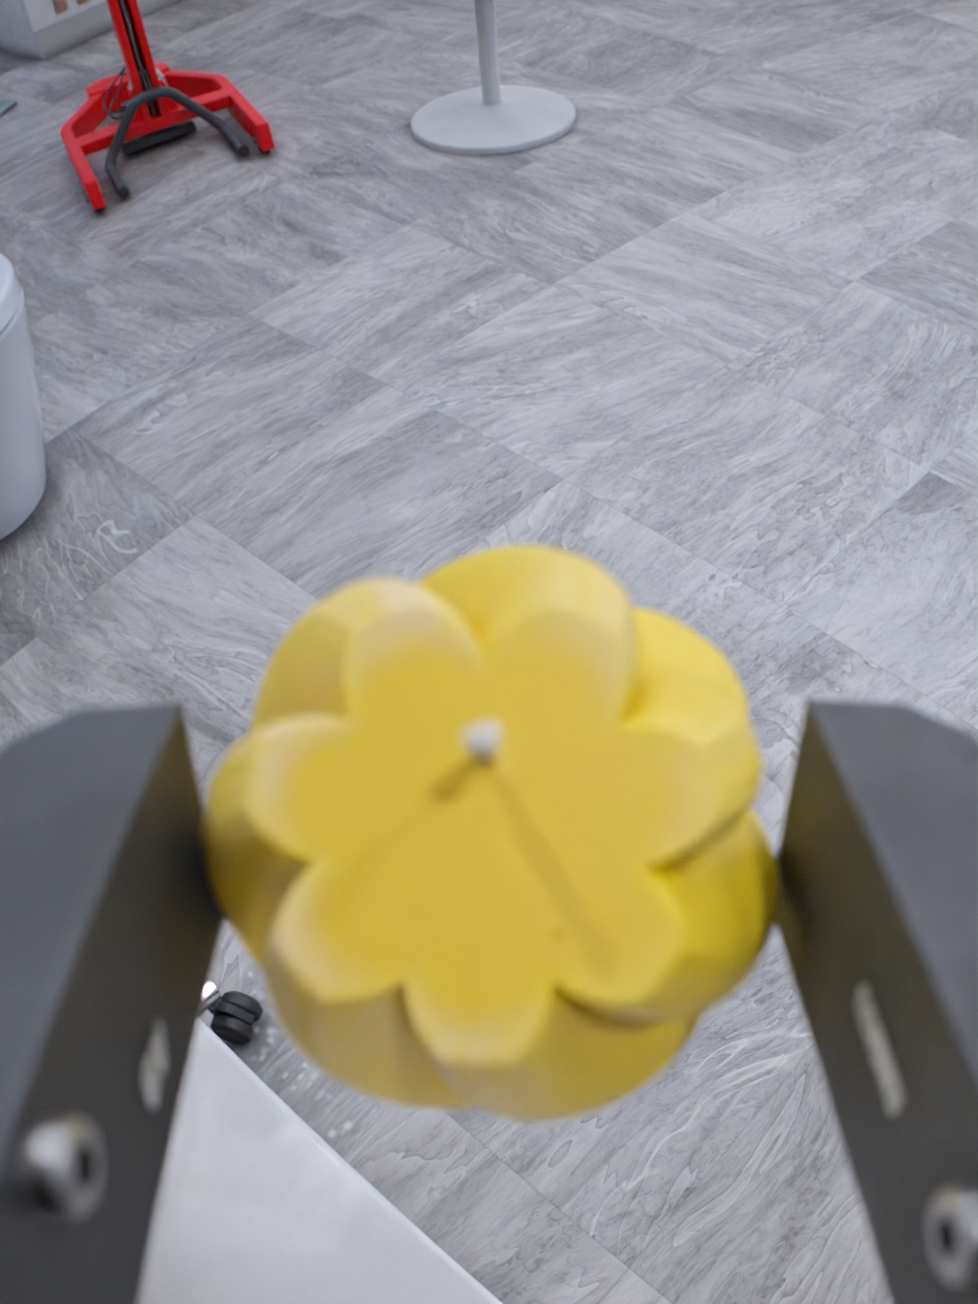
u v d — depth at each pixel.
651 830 0.080
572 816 0.080
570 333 1.756
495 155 2.081
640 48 2.407
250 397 1.667
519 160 2.070
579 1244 1.087
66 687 1.382
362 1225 0.348
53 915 0.068
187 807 0.092
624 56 2.376
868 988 0.085
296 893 0.078
